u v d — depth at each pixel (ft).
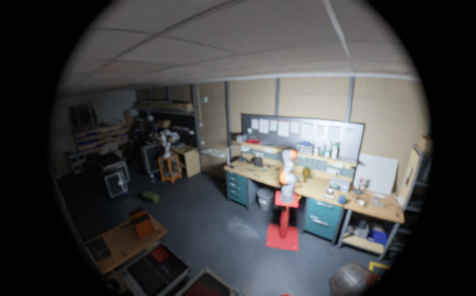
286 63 4.875
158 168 17.431
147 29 1.804
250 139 12.981
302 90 10.059
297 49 3.112
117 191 13.138
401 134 7.576
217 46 2.851
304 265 7.820
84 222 10.312
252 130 12.647
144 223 6.590
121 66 3.976
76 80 5.111
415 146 6.890
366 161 8.842
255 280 7.243
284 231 9.294
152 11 1.373
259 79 11.525
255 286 6.966
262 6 1.420
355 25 1.697
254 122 12.351
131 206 12.428
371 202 7.733
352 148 8.984
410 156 7.244
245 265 8.012
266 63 4.886
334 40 2.391
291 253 8.557
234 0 1.291
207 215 11.617
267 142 12.072
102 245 5.756
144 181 16.169
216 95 14.220
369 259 7.582
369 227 8.869
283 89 10.736
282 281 7.123
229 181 12.312
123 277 5.070
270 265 7.958
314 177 10.440
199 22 1.756
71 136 17.315
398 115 7.463
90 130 18.560
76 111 17.350
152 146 16.481
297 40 2.508
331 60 4.135
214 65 5.067
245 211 11.947
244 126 12.987
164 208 12.321
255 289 6.833
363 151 8.923
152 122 20.165
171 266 5.676
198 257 8.463
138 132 20.697
